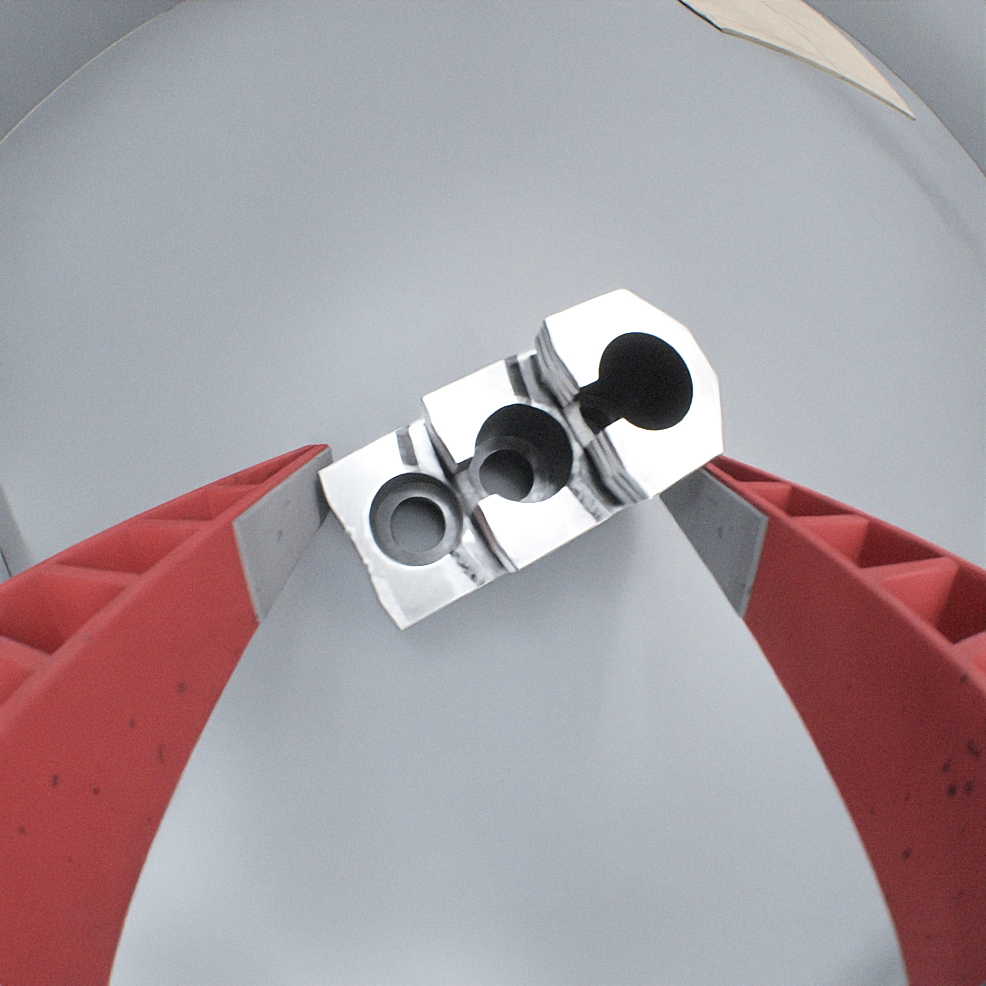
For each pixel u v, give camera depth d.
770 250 0.134
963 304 0.155
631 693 0.107
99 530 0.097
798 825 0.106
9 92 0.077
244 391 0.107
